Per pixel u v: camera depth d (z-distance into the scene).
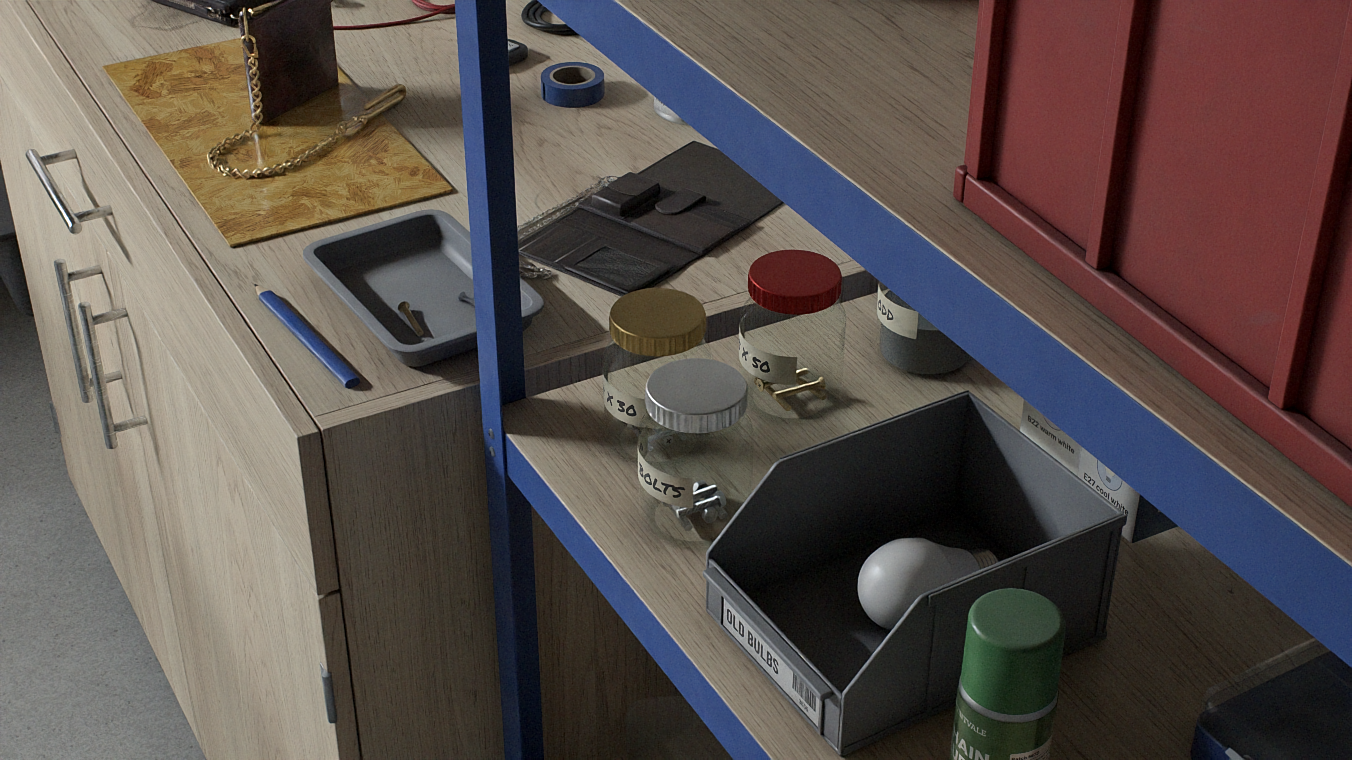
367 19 1.994
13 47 2.083
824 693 1.112
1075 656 1.204
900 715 1.142
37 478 2.842
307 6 1.784
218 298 1.550
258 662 1.782
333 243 1.573
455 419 1.455
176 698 2.463
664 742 1.702
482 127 1.262
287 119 1.800
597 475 1.356
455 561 1.527
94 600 2.619
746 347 1.390
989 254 0.819
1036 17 0.778
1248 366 0.715
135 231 1.738
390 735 1.587
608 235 1.628
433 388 1.444
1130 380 0.742
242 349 1.489
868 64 0.973
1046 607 1.013
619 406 1.342
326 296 1.550
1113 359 0.754
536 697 1.602
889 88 0.951
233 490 1.662
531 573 1.528
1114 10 0.733
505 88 1.294
